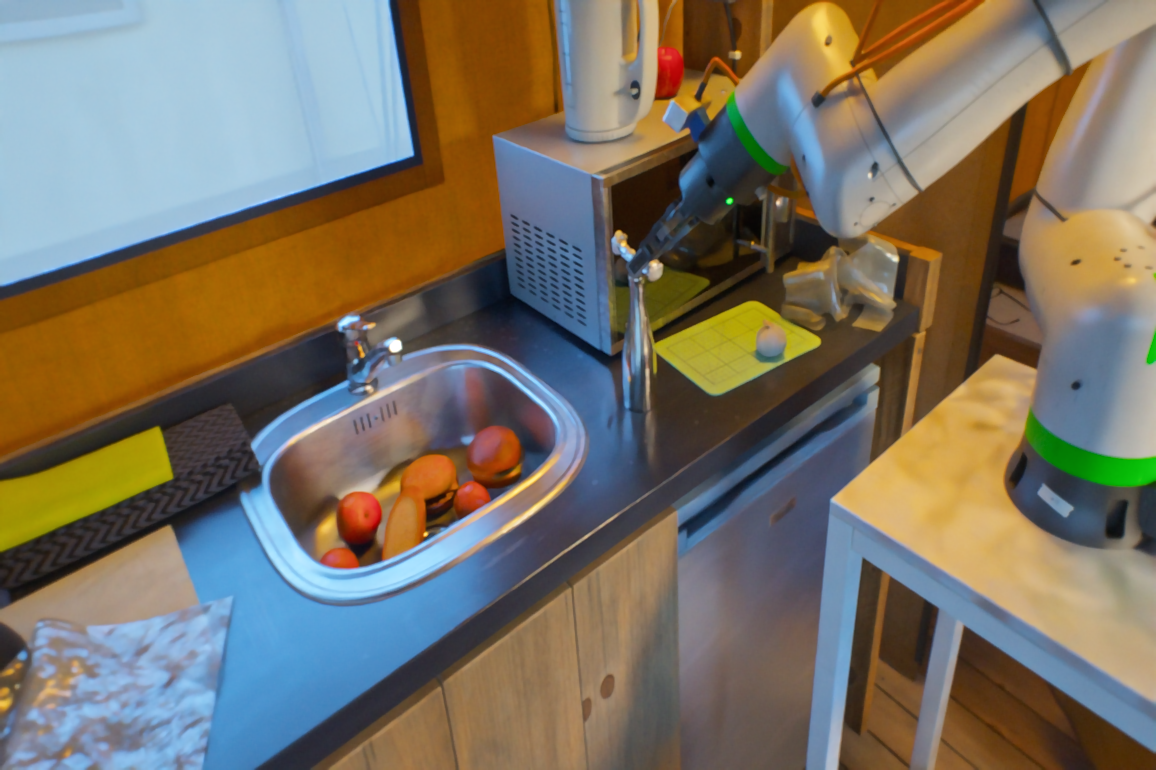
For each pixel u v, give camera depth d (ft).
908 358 4.530
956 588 2.740
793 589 4.686
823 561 4.822
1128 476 2.675
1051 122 10.068
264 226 4.248
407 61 4.459
